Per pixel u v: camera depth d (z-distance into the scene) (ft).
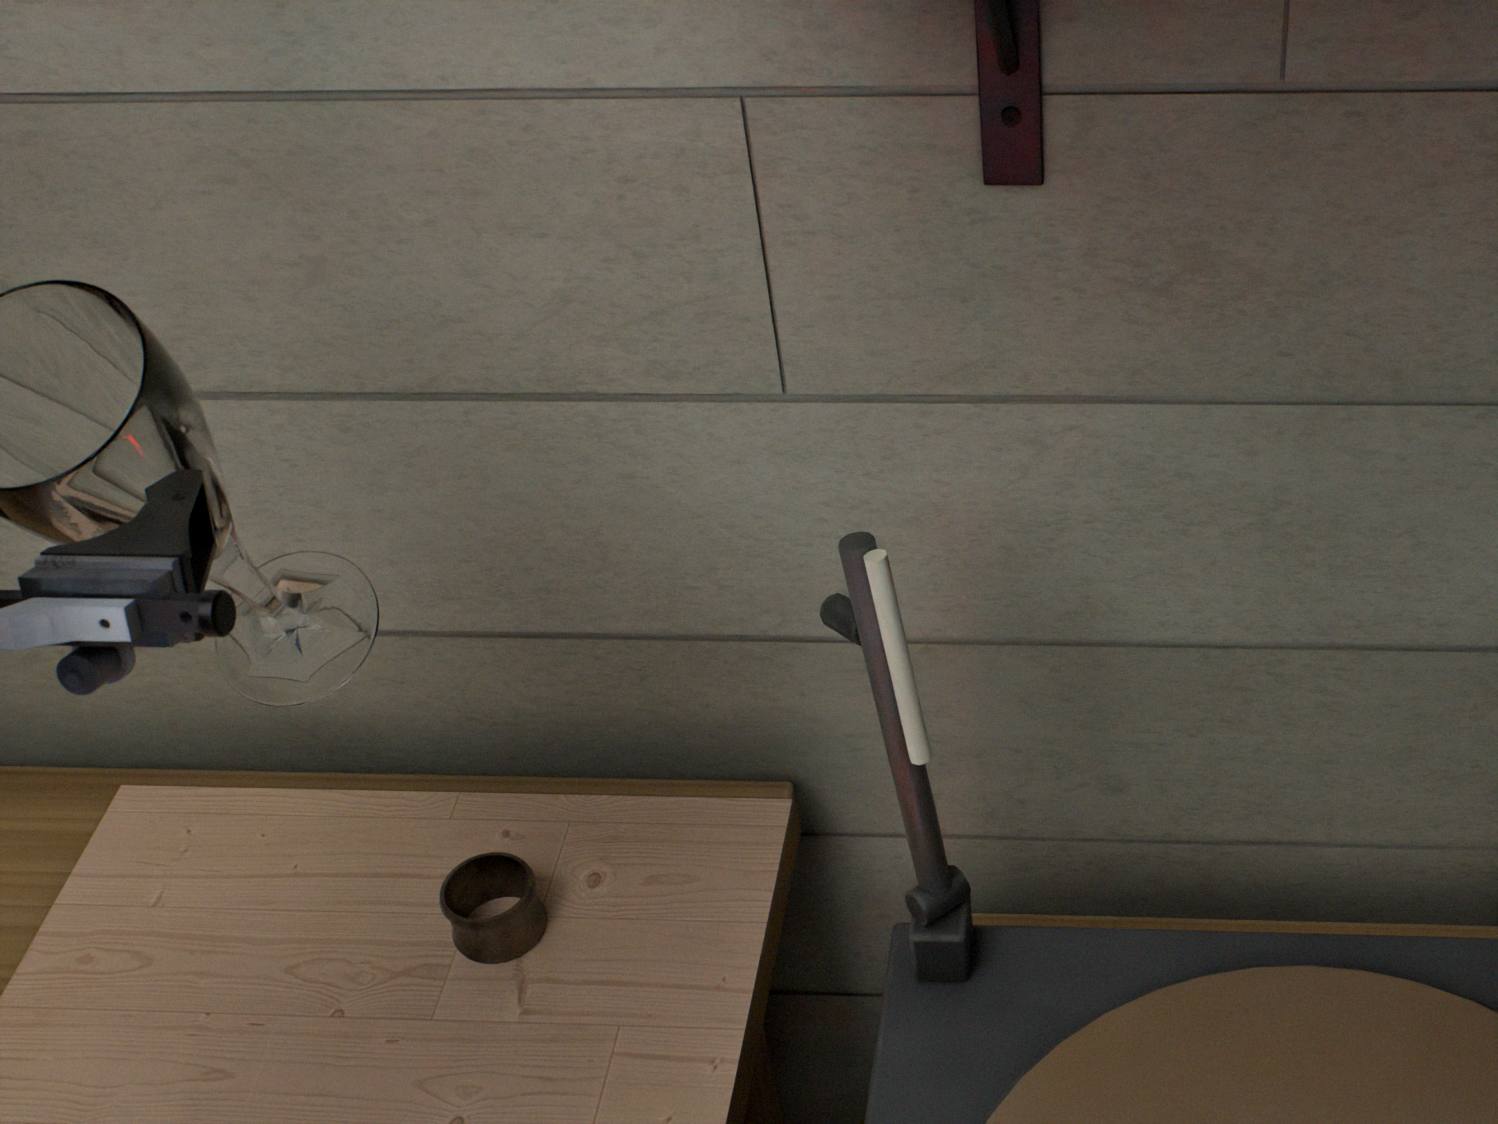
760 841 2.991
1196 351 2.550
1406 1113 2.309
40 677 3.146
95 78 2.380
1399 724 3.009
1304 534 2.756
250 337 2.639
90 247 2.554
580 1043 2.714
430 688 3.101
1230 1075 2.360
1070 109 2.320
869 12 2.252
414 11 2.290
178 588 1.677
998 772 3.149
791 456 2.720
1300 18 2.221
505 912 2.772
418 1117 2.632
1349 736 3.035
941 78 2.304
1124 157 2.360
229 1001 2.797
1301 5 2.211
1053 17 2.241
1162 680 2.977
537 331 2.600
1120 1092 2.348
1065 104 2.316
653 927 2.869
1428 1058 2.367
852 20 2.260
